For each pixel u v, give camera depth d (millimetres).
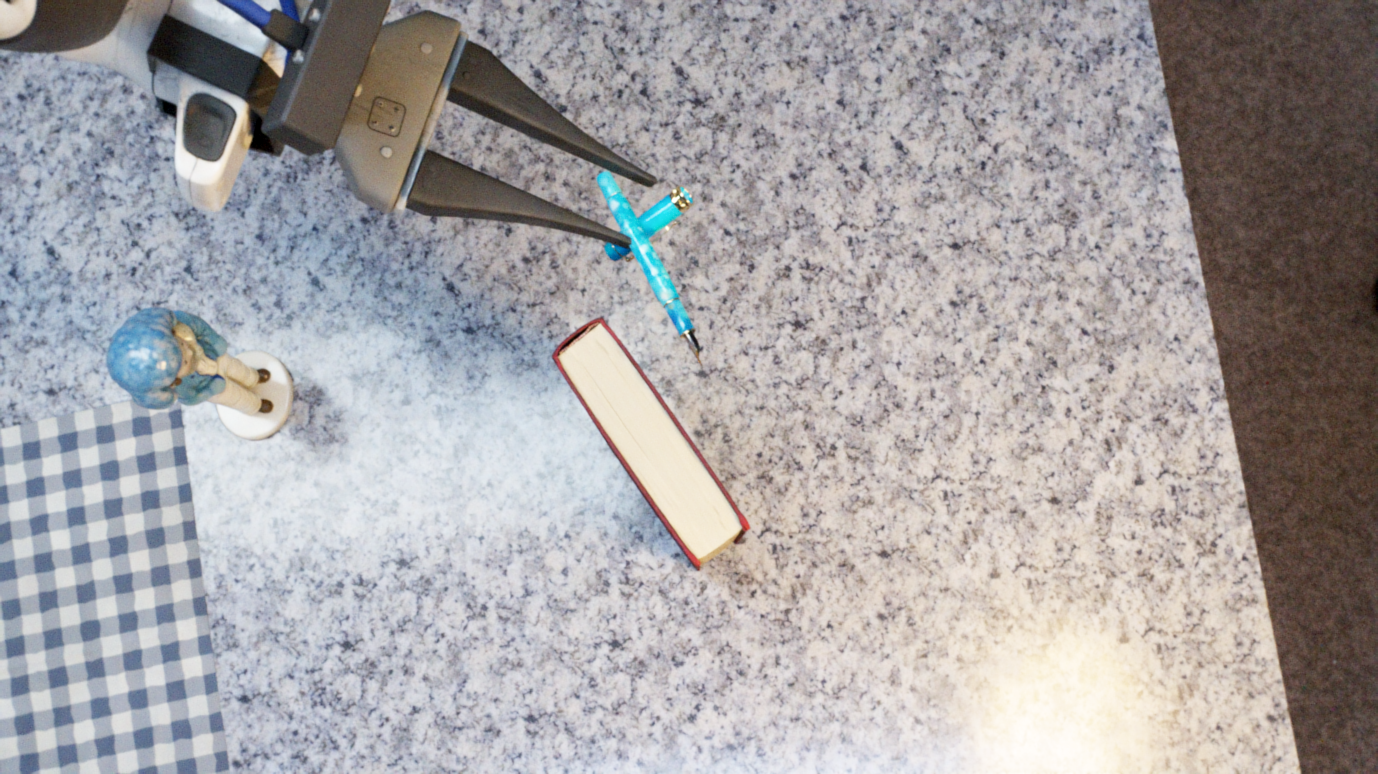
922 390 890
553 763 849
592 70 930
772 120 923
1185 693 855
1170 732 851
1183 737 851
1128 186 914
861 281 903
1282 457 1665
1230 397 1678
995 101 925
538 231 910
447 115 925
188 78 566
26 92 929
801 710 854
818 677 858
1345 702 1613
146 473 882
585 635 863
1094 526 874
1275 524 1650
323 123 527
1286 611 1632
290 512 878
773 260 906
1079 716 853
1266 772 847
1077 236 908
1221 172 1729
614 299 902
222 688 858
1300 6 1768
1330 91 1747
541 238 909
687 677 858
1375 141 1735
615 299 902
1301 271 1706
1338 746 1604
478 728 853
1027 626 863
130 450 885
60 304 903
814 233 909
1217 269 1707
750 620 864
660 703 856
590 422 887
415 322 900
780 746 851
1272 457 1665
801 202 913
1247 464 1663
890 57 931
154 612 866
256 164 919
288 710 856
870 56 931
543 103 652
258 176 918
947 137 921
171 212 914
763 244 908
